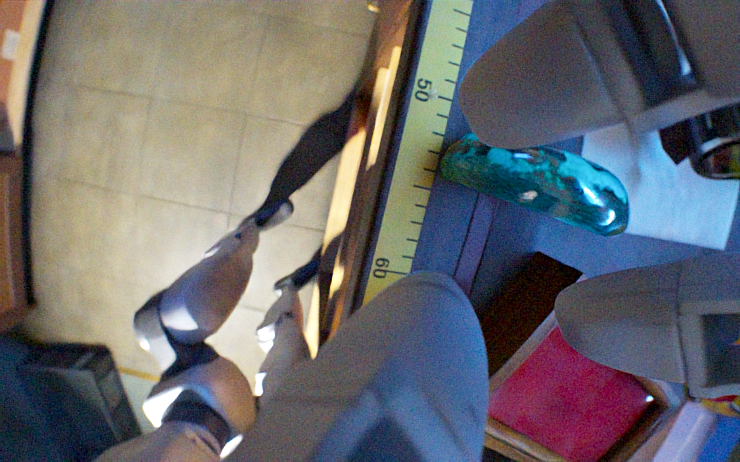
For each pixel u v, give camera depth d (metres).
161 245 1.041
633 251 0.209
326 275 0.999
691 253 0.221
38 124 0.885
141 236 1.024
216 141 1.001
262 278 1.114
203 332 0.407
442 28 0.160
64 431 1.129
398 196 0.175
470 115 0.065
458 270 0.189
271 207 1.046
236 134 1.006
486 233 0.187
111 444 1.165
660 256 0.215
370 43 0.811
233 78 0.968
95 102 0.909
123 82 0.913
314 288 1.147
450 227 0.183
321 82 1.010
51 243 0.974
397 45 0.454
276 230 1.087
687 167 0.202
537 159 0.127
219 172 1.023
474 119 0.064
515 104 0.053
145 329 0.386
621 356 0.058
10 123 0.783
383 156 0.177
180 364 0.380
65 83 0.876
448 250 0.186
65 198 0.954
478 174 0.138
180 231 1.041
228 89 0.973
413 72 0.163
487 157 0.136
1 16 0.633
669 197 0.205
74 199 0.960
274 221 1.045
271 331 0.738
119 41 0.881
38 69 0.845
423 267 0.186
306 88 1.008
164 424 0.318
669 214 0.208
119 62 0.897
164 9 0.884
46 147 0.907
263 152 1.030
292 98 1.008
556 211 0.125
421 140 0.171
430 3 0.157
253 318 1.139
